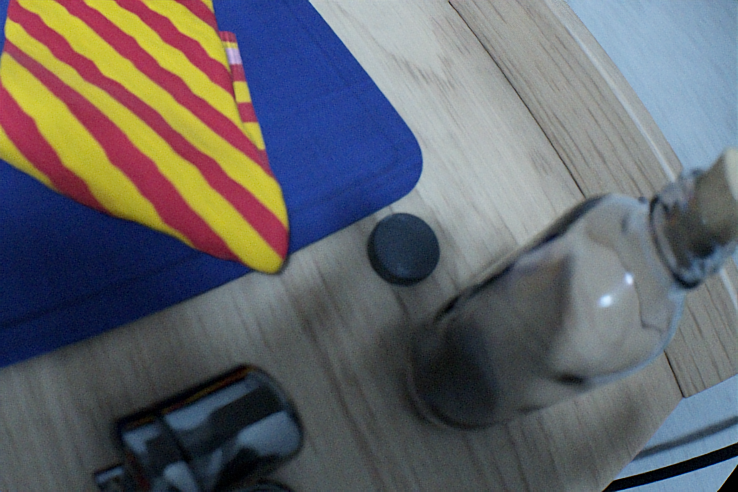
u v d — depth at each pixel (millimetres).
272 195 150
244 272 146
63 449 111
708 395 130
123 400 122
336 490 113
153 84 172
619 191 167
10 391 118
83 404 120
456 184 178
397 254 152
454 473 117
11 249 139
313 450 120
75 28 183
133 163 145
